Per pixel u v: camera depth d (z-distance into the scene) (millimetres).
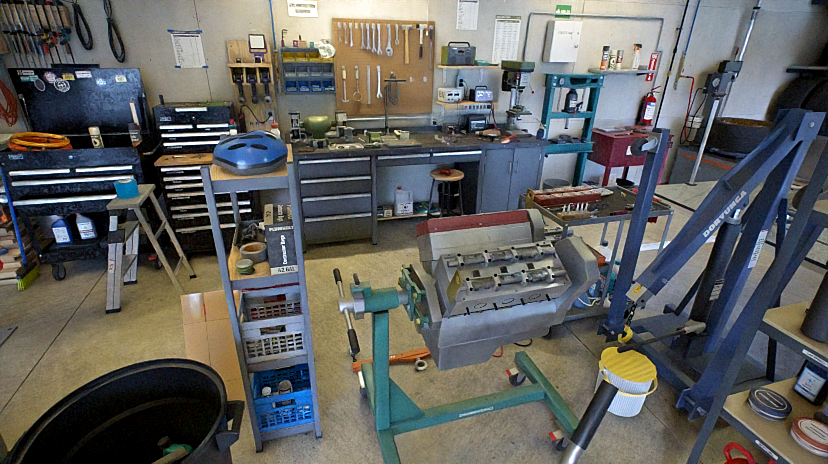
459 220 1681
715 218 1881
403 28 3788
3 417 2070
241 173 1454
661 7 4474
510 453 1942
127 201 2651
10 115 3180
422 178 4480
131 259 3030
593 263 1467
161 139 3306
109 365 2410
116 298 2835
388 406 1782
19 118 3252
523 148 3926
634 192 2832
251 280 1593
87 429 1410
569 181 5063
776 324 1336
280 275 1619
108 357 2470
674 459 1930
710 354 2301
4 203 3096
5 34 2966
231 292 1565
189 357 2093
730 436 2050
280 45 3583
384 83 3939
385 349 1647
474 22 3971
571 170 5005
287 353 1784
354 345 1319
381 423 1810
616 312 2436
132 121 3379
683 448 1984
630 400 2096
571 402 2226
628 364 2143
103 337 2632
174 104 3381
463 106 3975
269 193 4072
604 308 2744
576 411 2172
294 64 3668
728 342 1819
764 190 1993
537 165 4048
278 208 1676
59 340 2598
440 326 1490
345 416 2115
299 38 3460
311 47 3503
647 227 4394
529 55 4266
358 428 2051
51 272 3337
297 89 3591
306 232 3639
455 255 1473
